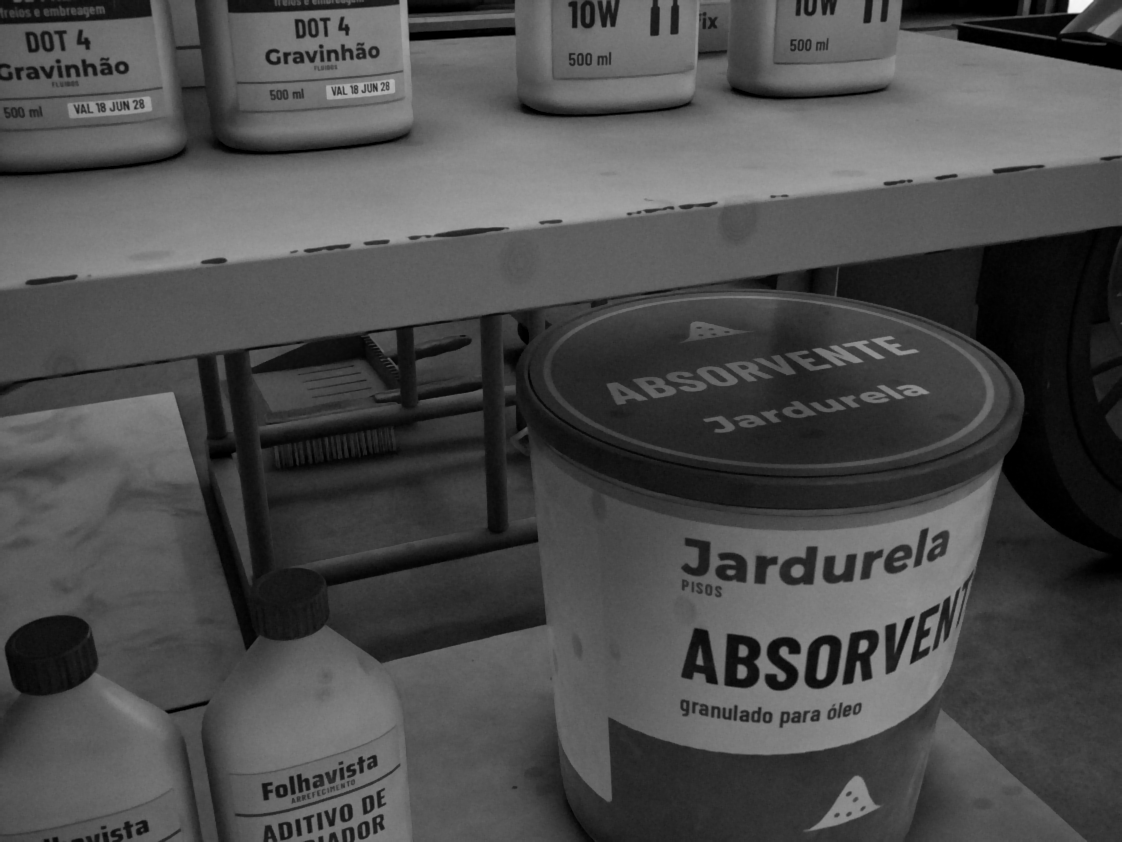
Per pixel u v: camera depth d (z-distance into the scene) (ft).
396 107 1.559
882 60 1.880
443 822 2.565
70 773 1.819
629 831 2.381
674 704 2.156
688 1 1.720
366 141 1.551
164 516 4.420
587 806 2.478
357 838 2.057
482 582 4.027
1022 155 1.493
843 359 2.335
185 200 1.308
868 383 2.226
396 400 4.899
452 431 5.105
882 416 2.093
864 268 5.662
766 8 1.803
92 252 1.133
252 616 1.927
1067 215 1.498
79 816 1.829
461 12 15.604
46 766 1.809
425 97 1.886
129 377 5.661
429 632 3.766
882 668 2.111
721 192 1.330
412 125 1.682
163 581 4.017
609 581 2.119
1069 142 1.561
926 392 2.187
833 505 1.885
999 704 3.431
